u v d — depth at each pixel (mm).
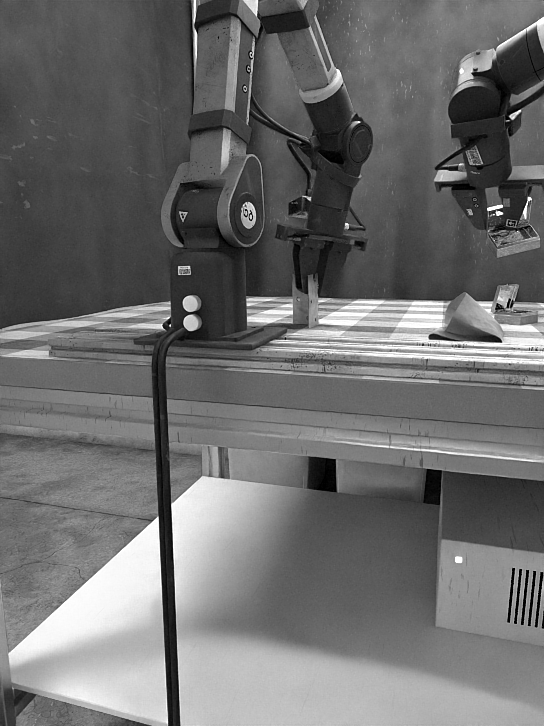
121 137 1134
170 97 1339
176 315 567
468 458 505
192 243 578
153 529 1258
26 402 655
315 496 1427
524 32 604
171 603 558
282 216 1437
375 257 1386
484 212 824
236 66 555
